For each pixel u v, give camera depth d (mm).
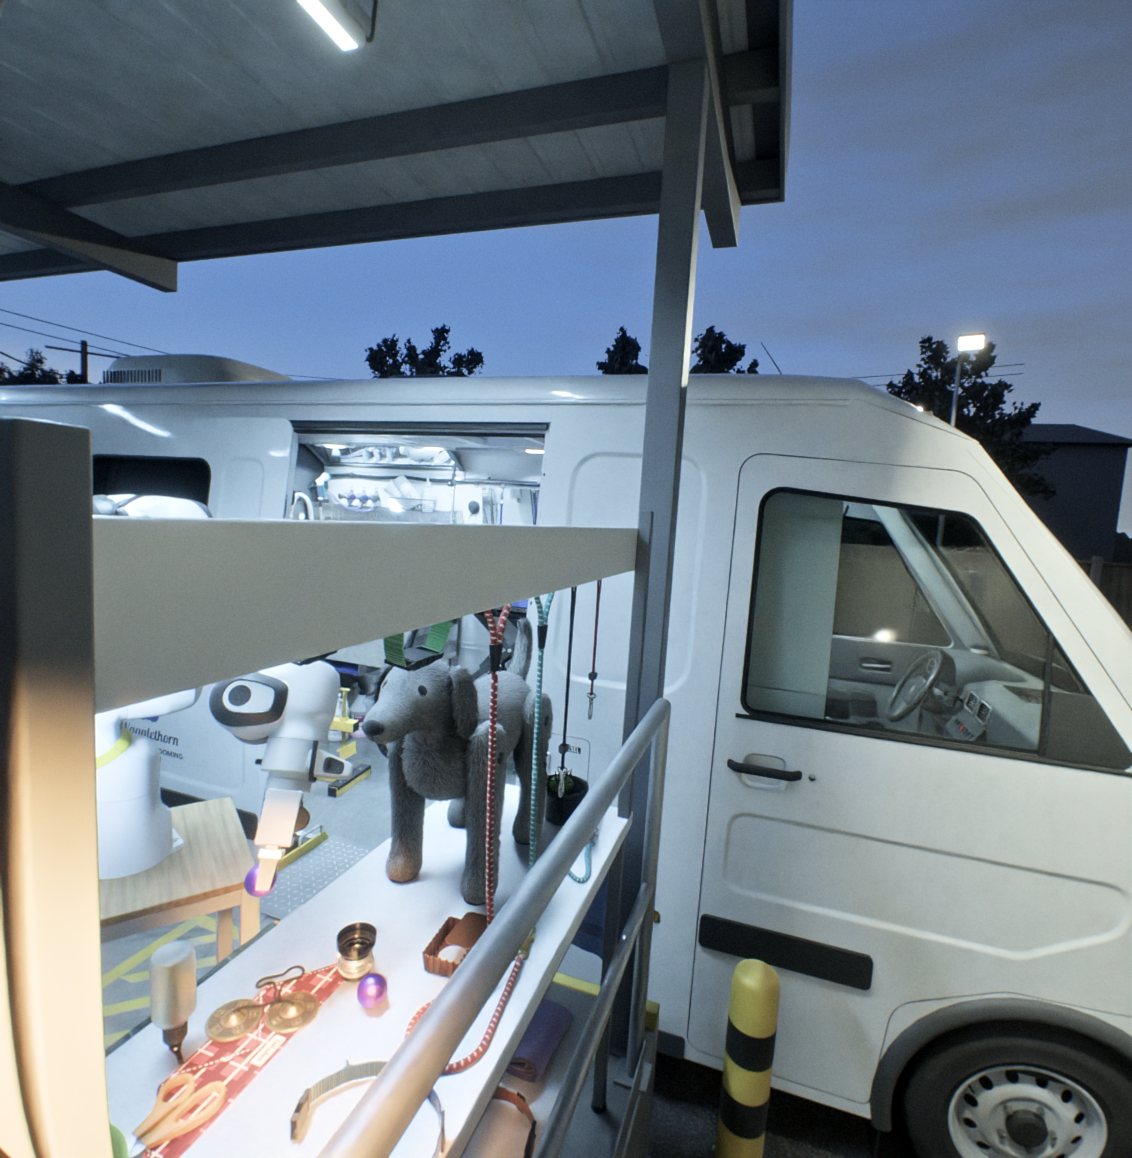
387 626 528
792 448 1911
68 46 1949
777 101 2046
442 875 1189
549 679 2125
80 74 2097
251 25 1842
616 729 2059
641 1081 1630
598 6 1702
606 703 2064
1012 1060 1741
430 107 2169
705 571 1974
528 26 1795
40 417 3035
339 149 2301
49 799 257
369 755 3694
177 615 339
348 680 4525
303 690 930
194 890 1086
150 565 322
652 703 1622
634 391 2082
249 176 2494
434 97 2124
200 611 352
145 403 2792
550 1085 1291
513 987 916
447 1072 763
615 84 1956
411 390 2364
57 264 3650
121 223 3278
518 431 2267
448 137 2155
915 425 1806
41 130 2439
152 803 1153
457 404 2292
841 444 1867
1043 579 1691
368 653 3743
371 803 3097
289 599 417
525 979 933
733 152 2088
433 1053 500
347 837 2763
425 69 1998
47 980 261
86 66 2049
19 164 2711
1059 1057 1698
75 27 1870
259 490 2427
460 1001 551
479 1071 772
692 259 1534
